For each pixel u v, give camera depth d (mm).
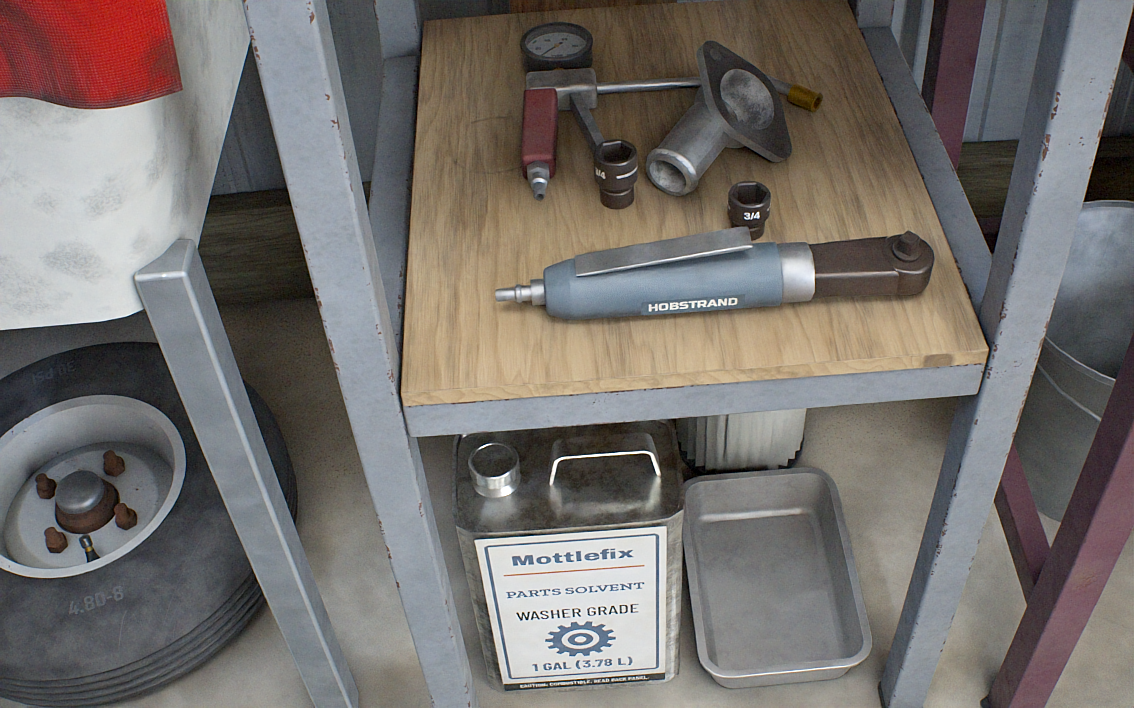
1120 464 782
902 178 848
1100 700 1069
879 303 766
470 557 962
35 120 598
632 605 1013
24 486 1225
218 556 1102
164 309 713
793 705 1089
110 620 1053
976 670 1101
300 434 1334
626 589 996
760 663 1119
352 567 1214
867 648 1069
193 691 1122
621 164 806
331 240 646
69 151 617
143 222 679
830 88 924
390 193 880
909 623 975
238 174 1383
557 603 1005
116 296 705
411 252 817
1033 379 1111
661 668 1091
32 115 595
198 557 1096
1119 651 1102
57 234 660
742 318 762
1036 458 1169
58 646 1041
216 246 1402
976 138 1404
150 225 685
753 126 868
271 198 1383
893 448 1284
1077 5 565
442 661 954
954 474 831
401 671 1132
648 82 912
